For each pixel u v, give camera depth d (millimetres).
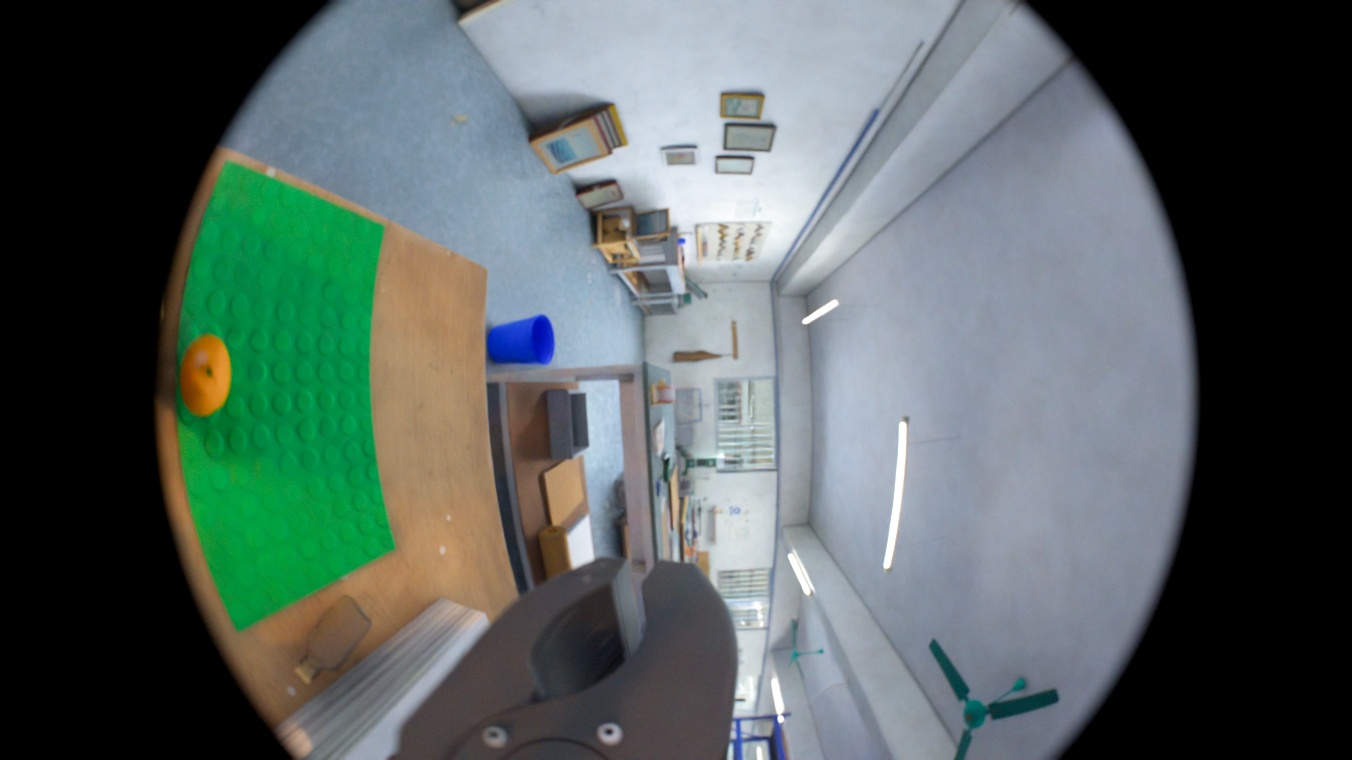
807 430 5804
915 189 1888
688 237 3890
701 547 6076
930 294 2154
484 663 50
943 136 1179
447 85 776
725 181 2610
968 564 1581
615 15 850
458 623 249
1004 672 820
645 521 1363
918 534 2343
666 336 5966
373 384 235
